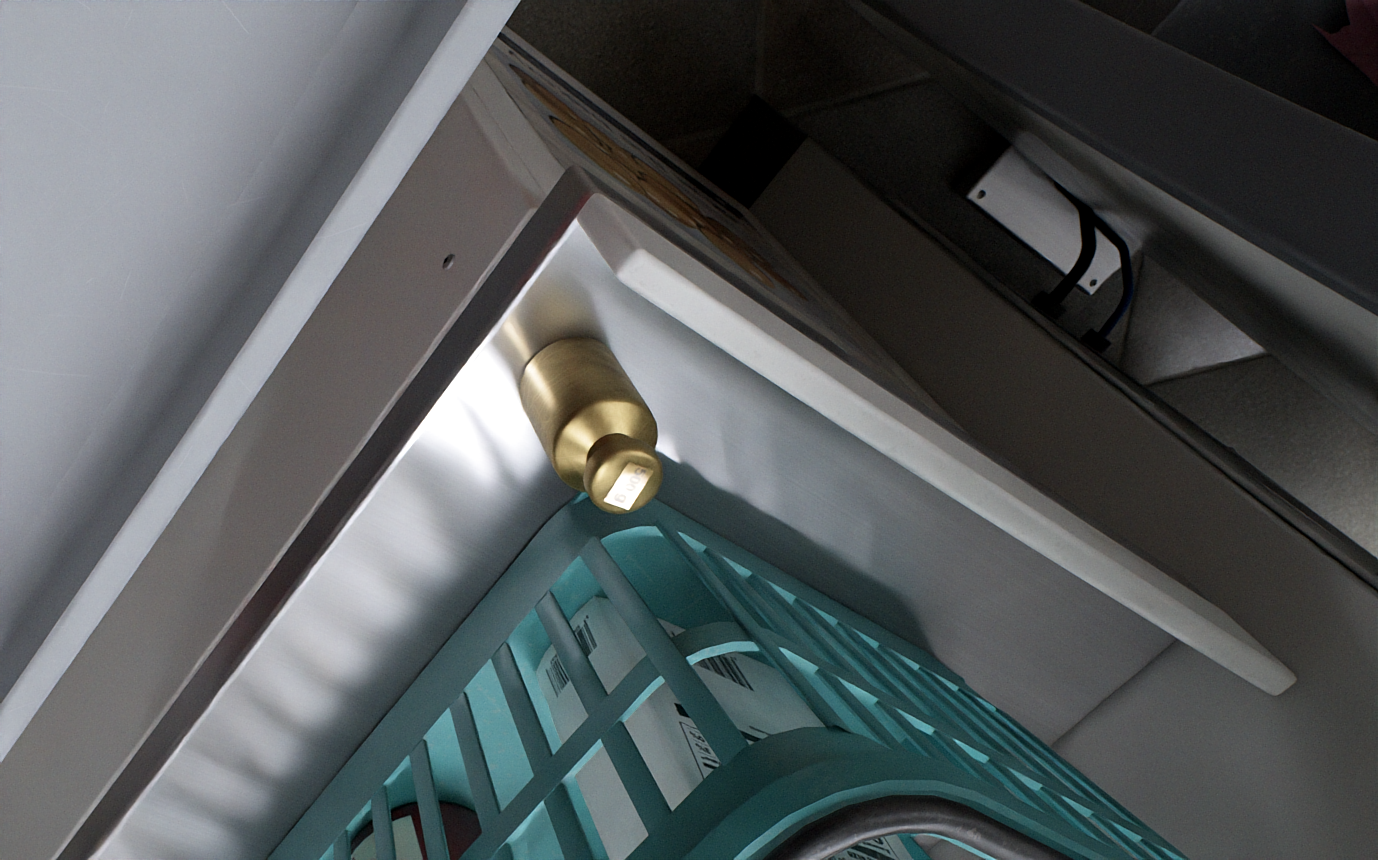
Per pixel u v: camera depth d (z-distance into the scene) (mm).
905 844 669
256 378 220
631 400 493
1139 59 635
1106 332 1183
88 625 242
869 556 617
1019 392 814
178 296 234
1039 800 486
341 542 560
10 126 214
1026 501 559
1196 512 703
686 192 893
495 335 520
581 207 498
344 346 619
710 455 569
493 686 615
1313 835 611
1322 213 540
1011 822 370
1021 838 362
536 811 477
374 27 214
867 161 1194
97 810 648
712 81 1129
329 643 589
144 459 236
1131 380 1023
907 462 526
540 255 507
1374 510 1535
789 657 457
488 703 620
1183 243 890
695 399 553
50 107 213
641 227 492
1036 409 800
